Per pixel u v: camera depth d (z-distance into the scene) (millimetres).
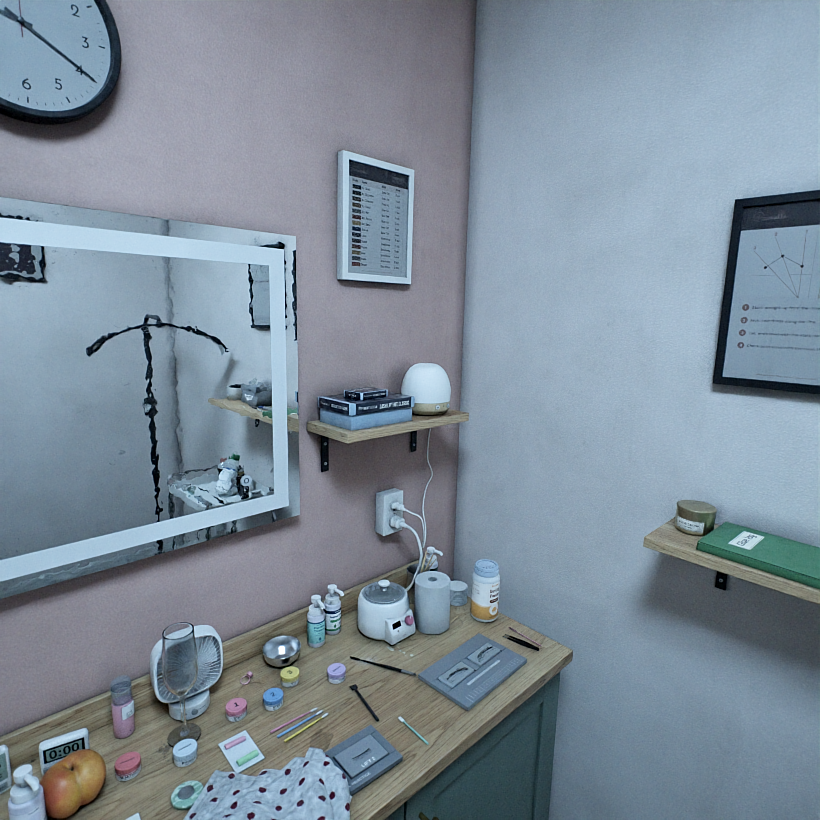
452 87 1417
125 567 1010
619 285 1235
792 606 1054
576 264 1307
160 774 908
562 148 1301
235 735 992
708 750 1201
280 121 1097
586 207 1273
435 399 1332
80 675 982
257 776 887
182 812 841
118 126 899
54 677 952
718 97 1053
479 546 1633
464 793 1083
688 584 1194
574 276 1314
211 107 999
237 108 1033
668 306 1163
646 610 1271
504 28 1381
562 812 1513
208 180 1014
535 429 1442
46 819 797
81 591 963
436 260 1468
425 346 1487
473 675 1162
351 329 1300
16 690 914
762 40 993
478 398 1574
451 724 1036
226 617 1175
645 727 1304
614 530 1308
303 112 1130
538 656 1249
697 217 1103
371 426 1198
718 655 1164
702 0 1056
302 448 1250
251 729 1010
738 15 1016
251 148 1063
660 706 1271
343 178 1194
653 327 1190
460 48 1417
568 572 1415
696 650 1197
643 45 1143
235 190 1053
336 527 1357
